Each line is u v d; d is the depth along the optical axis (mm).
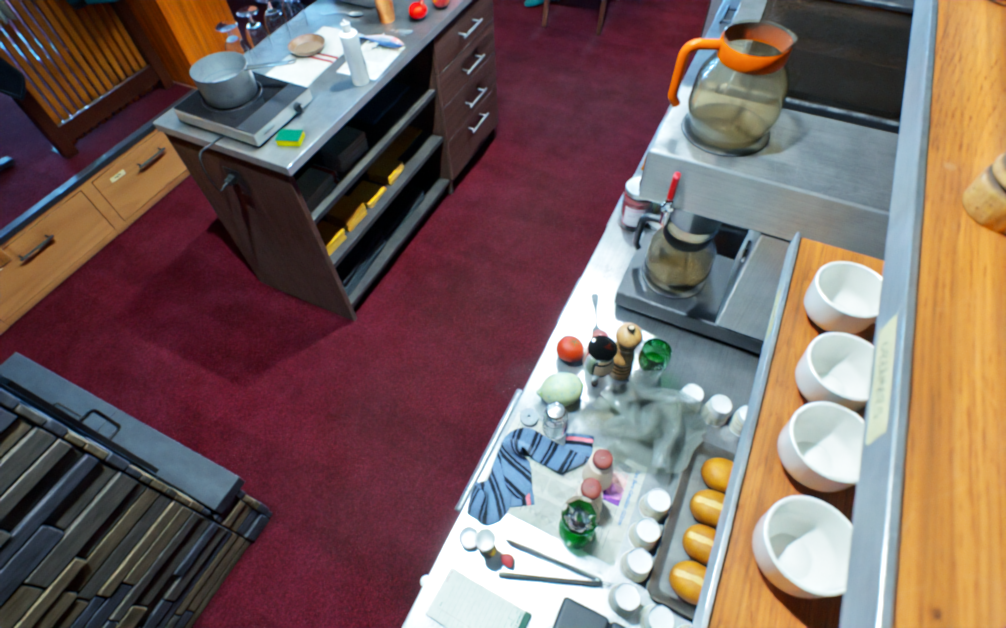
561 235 2718
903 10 961
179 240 2799
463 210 2847
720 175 934
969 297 345
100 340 2454
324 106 1894
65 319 2531
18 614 1179
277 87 1865
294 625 1769
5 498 1063
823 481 545
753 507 584
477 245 2701
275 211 1993
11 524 1101
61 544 1213
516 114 3309
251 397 2258
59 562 1225
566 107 3331
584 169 2997
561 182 2943
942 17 539
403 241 2623
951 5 552
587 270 1424
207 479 1713
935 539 264
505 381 2256
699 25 3825
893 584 247
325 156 2092
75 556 1271
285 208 1941
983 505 273
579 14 3978
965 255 365
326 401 2234
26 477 1087
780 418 641
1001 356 320
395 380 2278
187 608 1720
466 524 1066
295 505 1994
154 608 1585
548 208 2832
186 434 2173
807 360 613
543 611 974
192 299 2571
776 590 537
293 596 1819
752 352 1264
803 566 543
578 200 2858
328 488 2025
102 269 2703
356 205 2264
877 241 896
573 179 2953
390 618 1771
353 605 1797
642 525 1003
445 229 2773
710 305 1266
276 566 1875
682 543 1014
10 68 2201
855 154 933
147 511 1422
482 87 2766
